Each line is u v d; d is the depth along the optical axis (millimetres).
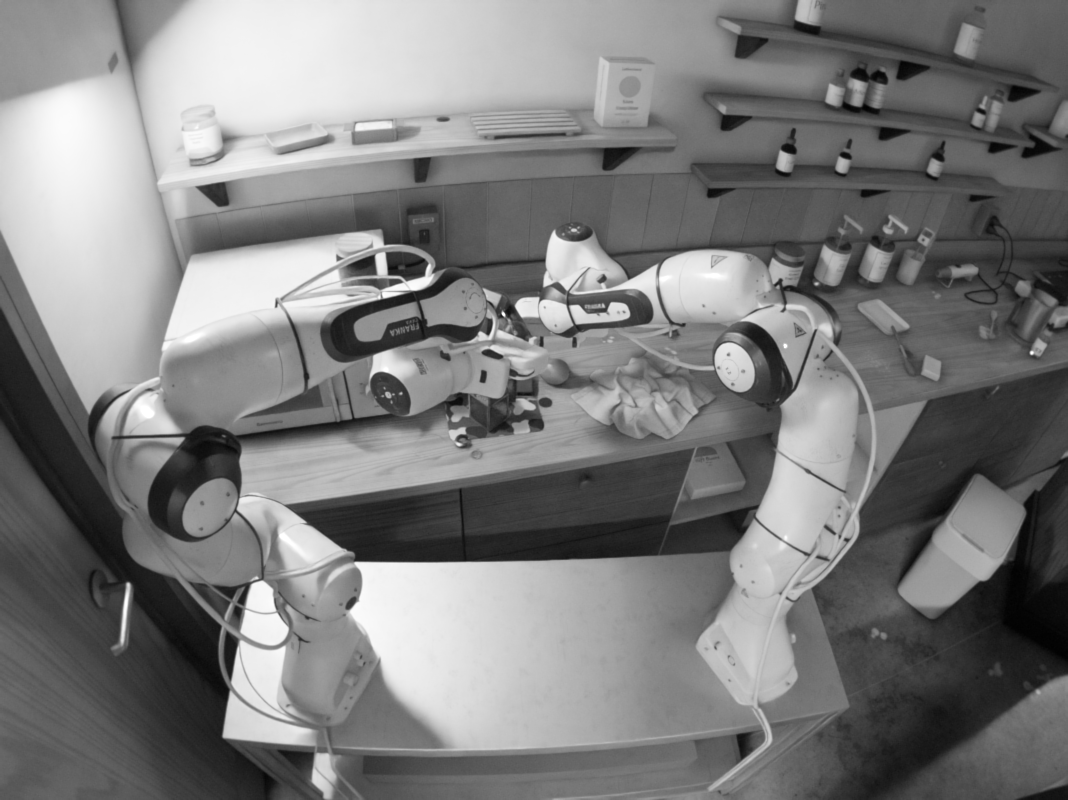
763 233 1836
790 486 855
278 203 1393
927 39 1482
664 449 1375
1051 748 1618
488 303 946
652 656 1140
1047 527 2048
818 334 807
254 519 751
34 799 604
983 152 1821
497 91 1357
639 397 1447
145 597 1052
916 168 1805
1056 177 1994
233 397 605
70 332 816
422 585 1225
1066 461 2157
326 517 1284
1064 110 1660
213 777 1169
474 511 1399
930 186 1720
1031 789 1529
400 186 1455
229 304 1196
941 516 2368
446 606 1195
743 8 1338
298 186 1380
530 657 1128
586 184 1580
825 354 846
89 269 897
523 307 1284
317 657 986
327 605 805
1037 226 2157
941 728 1699
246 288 1238
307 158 1161
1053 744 1628
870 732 1710
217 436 580
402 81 1284
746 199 1735
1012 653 1885
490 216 1573
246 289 1236
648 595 1238
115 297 1004
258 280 1261
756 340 778
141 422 568
